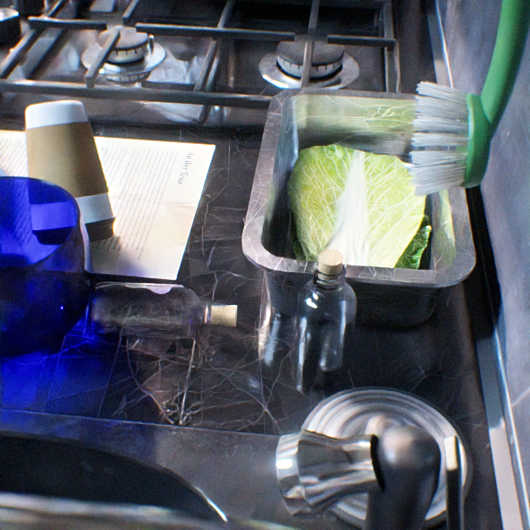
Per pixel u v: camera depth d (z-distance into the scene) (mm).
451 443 316
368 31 939
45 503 130
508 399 482
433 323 559
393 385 513
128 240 629
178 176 702
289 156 709
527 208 472
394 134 705
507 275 508
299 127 708
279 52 837
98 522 126
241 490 450
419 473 306
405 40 940
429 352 537
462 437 475
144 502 491
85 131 580
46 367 521
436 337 549
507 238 516
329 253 460
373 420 455
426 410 488
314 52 833
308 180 639
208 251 620
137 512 129
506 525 433
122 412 493
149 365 524
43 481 504
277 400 502
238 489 451
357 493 320
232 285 588
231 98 749
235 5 997
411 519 325
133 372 519
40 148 569
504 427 480
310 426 478
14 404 496
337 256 458
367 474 313
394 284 499
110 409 494
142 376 516
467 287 590
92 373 518
